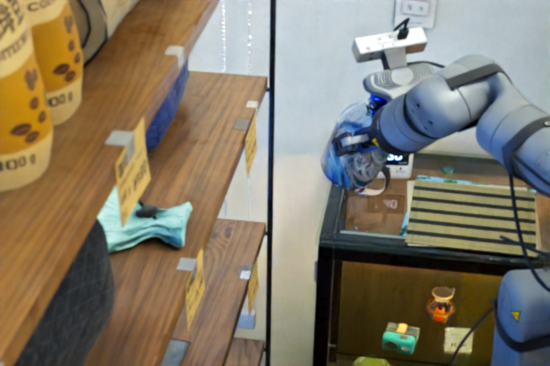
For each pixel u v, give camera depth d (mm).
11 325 548
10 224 630
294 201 2138
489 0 1838
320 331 1850
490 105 1143
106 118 748
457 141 2003
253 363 1558
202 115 1256
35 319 572
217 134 1216
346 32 1914
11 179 660
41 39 701
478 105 1132
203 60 1991
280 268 2239
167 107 1138
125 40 867
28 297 569
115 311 931
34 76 655
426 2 1842
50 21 700
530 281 1322
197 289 1018
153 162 1159
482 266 1719
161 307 937
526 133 1046
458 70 1135
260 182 2125
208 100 1290
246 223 1477
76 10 776
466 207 1828
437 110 1121
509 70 1906
